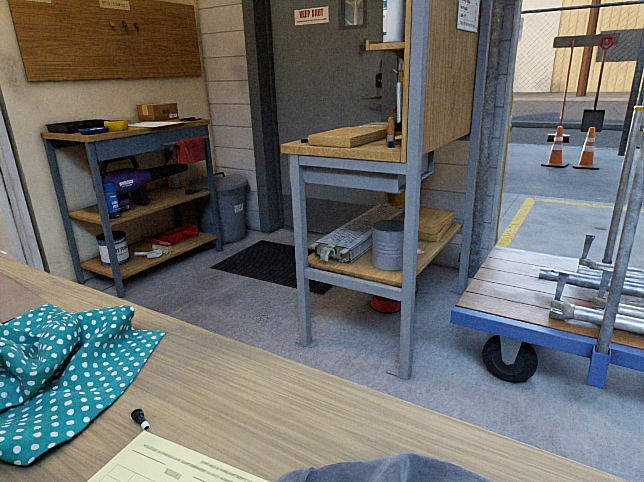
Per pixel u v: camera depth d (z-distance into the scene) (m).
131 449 0.360
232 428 0.379
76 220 2.666
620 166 5.338
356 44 2.808
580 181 4.717
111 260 2.450
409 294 1.658
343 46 2.857
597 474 0.326
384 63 2.586
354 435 0.368
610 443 1.460
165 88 3.049
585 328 1.555
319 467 0.339
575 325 1.575
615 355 1.447
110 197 2.401
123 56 2.737
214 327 2.206
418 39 1.358
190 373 0.451
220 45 3.170
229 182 3.189
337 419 0.385
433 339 2.051
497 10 2.138
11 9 2.201
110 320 0.486
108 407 0.408
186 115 3.237
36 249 2.498
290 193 3.454
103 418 0.395
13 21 2.219
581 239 3.161
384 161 1.545
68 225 2.596
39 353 0.442
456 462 0.339
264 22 3.036
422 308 2.319
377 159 1.554
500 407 1.629
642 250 2.944
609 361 1.417
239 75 3.166
